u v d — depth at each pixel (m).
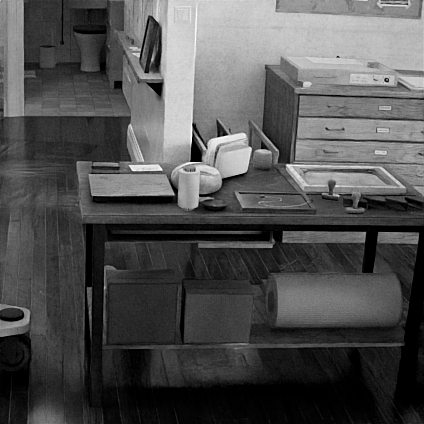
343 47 5.727
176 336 3.673
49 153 7.070
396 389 3.731
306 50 5.728
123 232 3.533
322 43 5.715
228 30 5.670
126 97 8.795
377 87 5.164
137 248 5.261
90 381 3.649
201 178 3.556
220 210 3.416
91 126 7.875
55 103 8.688
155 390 3.798
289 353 4.108
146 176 3.664
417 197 3.508
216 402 3.714
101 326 3.545
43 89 9.284
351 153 5.206
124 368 3.967
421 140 5.190
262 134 5.449
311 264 5.081
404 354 3.648
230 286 3.602
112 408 3.664
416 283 3.529
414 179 5.274
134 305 3.552
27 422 3.560
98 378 3.624
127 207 3.429
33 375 3.900
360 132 5.163
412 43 5.727
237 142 3.755
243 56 5.732
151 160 5.837
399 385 3.698
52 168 6.700
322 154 5.203
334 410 3.658
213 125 5.887
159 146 5.424
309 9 5.624
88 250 4.051
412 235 5.393
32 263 5.037
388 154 5.215
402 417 3.607
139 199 3.464
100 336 3.560
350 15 5.637
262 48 5.717
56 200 6.030
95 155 7.034
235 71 5.765
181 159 5.290
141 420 3.584
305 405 3.694
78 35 10.003
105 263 5.049
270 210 3.387
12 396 3.738
